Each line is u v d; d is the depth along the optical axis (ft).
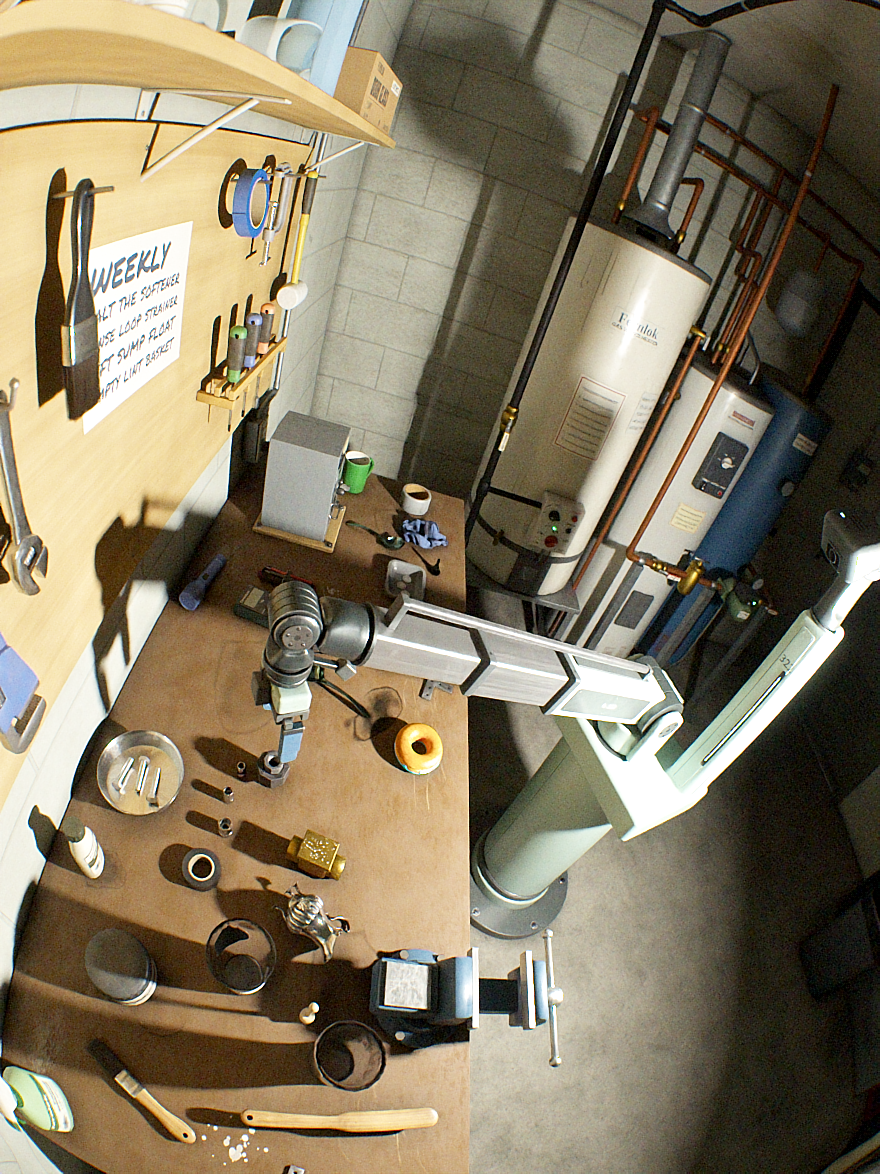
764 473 6.929
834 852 7.177
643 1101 3.839
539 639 2.774
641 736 3.677
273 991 1.983
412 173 6.055
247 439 4.534
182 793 2.552
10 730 1.334
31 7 0.173
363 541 4.684
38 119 0.866
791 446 6.577
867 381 7.232
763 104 4.957
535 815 4.530
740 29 3.292
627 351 5.407
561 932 5.325
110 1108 1.203
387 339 7.426
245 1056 1.702
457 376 7.743
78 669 2.241
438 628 2.562
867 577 2.432
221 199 2.323
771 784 8.066
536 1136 3.454
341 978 2.135
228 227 2.562
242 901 2.257
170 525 3.228
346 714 3.316
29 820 1.808
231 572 3.885
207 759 2.755
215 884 2.246
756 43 3.398
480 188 6.159
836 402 7.539
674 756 3.949
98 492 2.028
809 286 5.614
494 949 4.998
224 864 2.362
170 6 0.723
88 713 2.420
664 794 3.627
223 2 1.401
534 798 4.572
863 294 5.740
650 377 5.659
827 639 2.671
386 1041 1.958
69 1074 1.228
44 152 0.936
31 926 1.685
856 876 6.837
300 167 3.394
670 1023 4.633
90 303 1.325
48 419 1.503
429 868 2.719
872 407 7.496
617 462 6.373
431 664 2.483
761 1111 3.582
